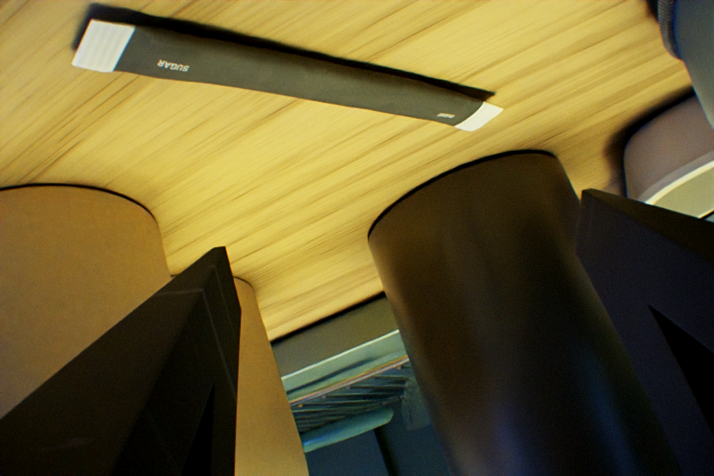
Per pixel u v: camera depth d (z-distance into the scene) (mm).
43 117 117
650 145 217
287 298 276
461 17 135
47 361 119
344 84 134
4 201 131
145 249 154
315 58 133
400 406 520
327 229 220
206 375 65
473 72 158
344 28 127
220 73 116
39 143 124
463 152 199
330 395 324
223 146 152
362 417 434
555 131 207
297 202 194
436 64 149
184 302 65
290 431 216
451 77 157
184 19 109
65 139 127
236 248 210
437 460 497
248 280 240
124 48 104
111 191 152
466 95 167
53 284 127
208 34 115
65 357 121
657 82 197
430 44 141
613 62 175
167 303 65
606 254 78
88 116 123
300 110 149
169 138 141
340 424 440
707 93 126
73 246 135
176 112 133
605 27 156
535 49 156
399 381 526
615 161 255
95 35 98
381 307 313
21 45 98
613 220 75
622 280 75
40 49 101
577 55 165
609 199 77
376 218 226
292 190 185
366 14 125
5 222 129
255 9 113
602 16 150
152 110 129
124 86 119
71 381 51
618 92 195
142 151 142
